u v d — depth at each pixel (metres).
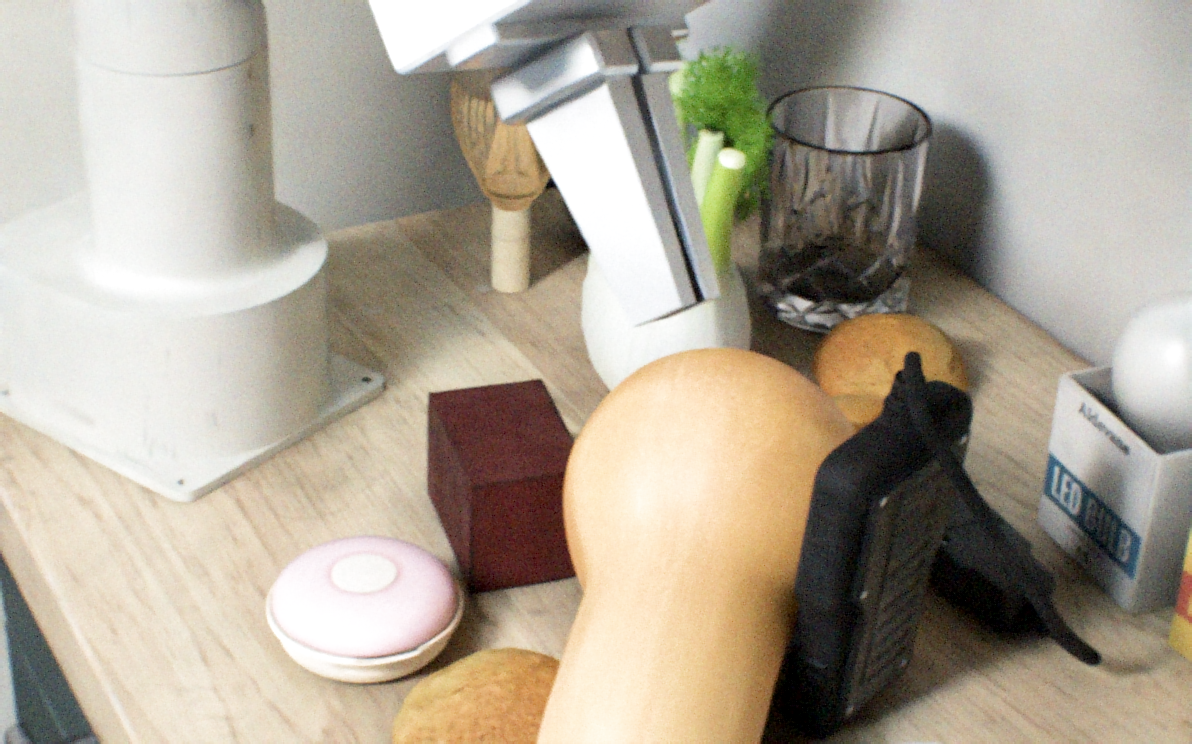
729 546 0.791
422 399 1.035
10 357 0.997
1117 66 1.027
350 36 1.248
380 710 0.839
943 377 1.032
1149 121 1.016
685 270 0.534
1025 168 1.104
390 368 1.059
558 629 0.886
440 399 0.937
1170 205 1.015
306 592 0.851
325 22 1.234
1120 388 0.897
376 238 1.175
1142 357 0.883
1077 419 0.918
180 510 0.950
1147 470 0.877
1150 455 0.874
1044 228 1.100
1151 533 0.888
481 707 0.800
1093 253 1.071
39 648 1.119
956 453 0.796
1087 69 1.046
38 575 0.918
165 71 0.908
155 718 0.831
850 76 1.225
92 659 0.861
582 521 0.827
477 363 1.065
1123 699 0.859
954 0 1.127
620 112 0.528
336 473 0.979
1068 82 1.061
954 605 0.909
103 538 0.930
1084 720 0.847
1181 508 0.887
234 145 0.936
